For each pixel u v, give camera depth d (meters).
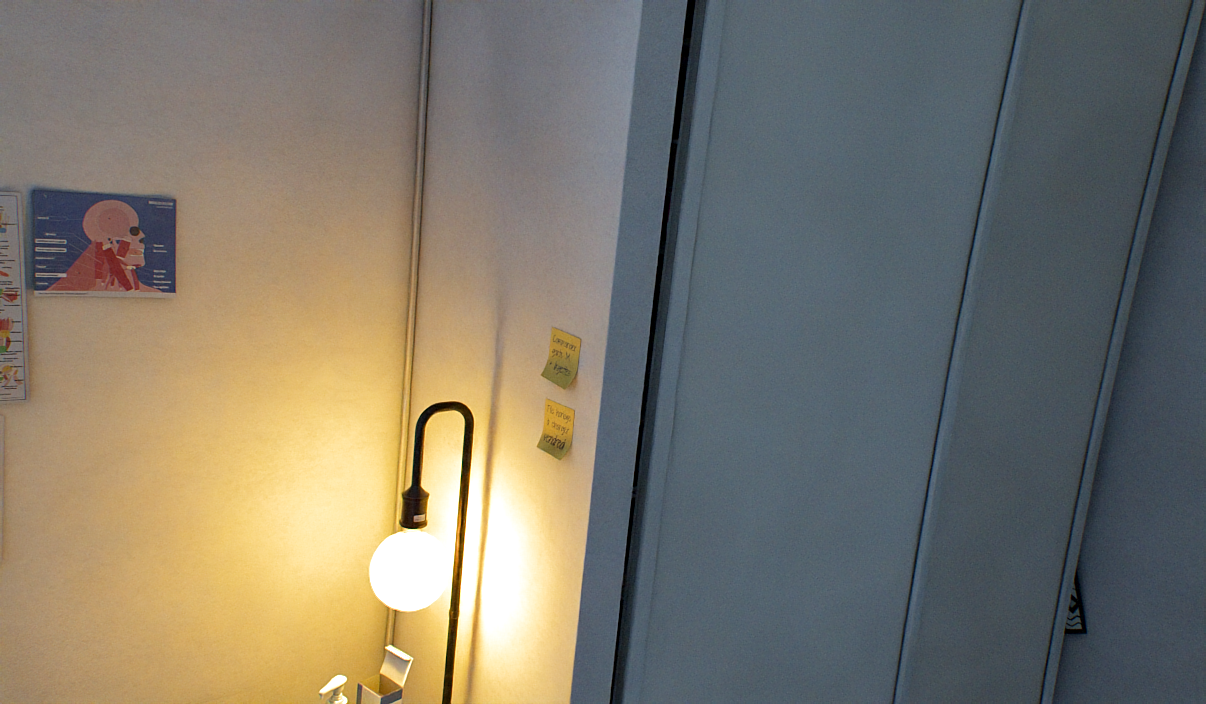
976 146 2.043
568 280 1.665
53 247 1.678
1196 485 2.519
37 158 1.645
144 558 1.871
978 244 2.100
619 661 1.823
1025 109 2.167
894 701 2.302
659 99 1.553
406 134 1.967
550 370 1.704
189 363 1.836
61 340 1.718
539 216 1.715
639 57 1.516
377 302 2.008
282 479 1.981
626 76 1.531
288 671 2.081
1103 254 2.452
